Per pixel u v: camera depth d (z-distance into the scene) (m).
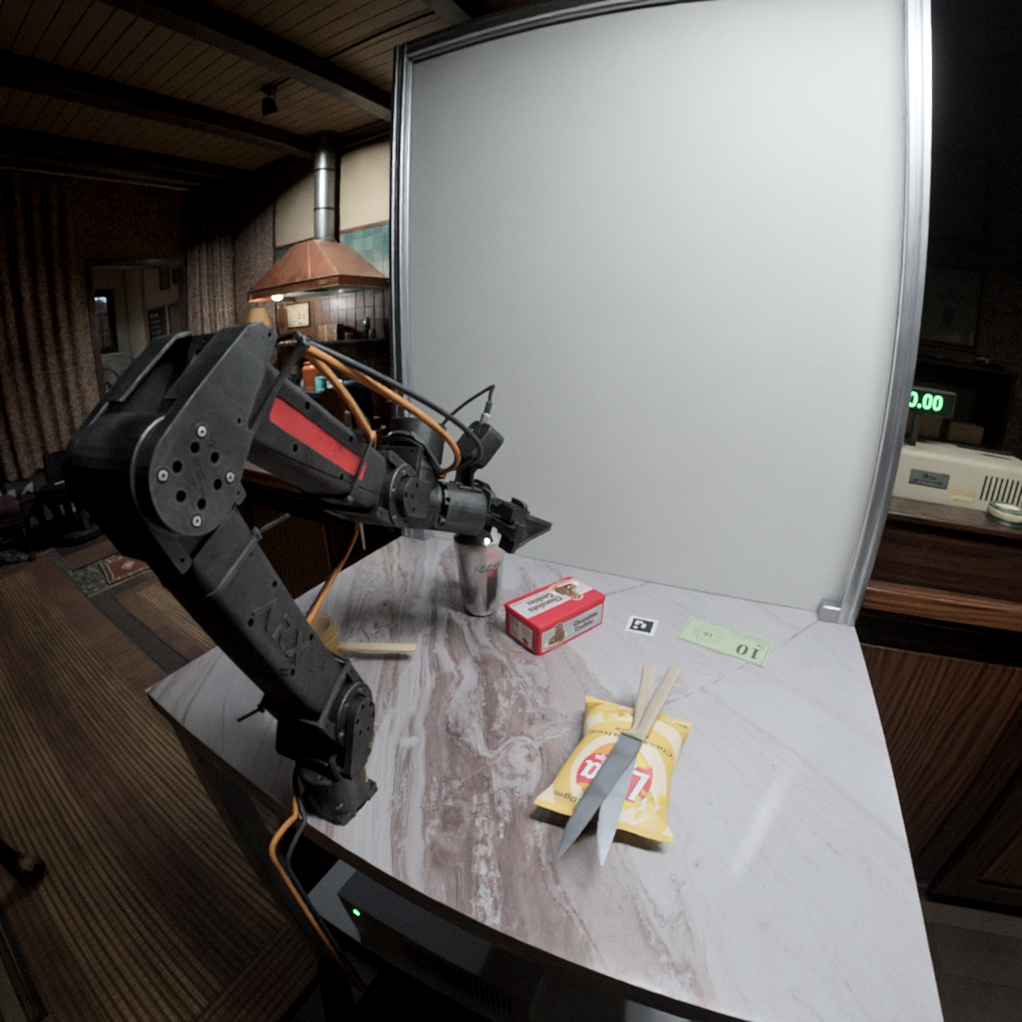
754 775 0.410
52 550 2.563
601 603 0.671
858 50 0.430
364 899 0.631
